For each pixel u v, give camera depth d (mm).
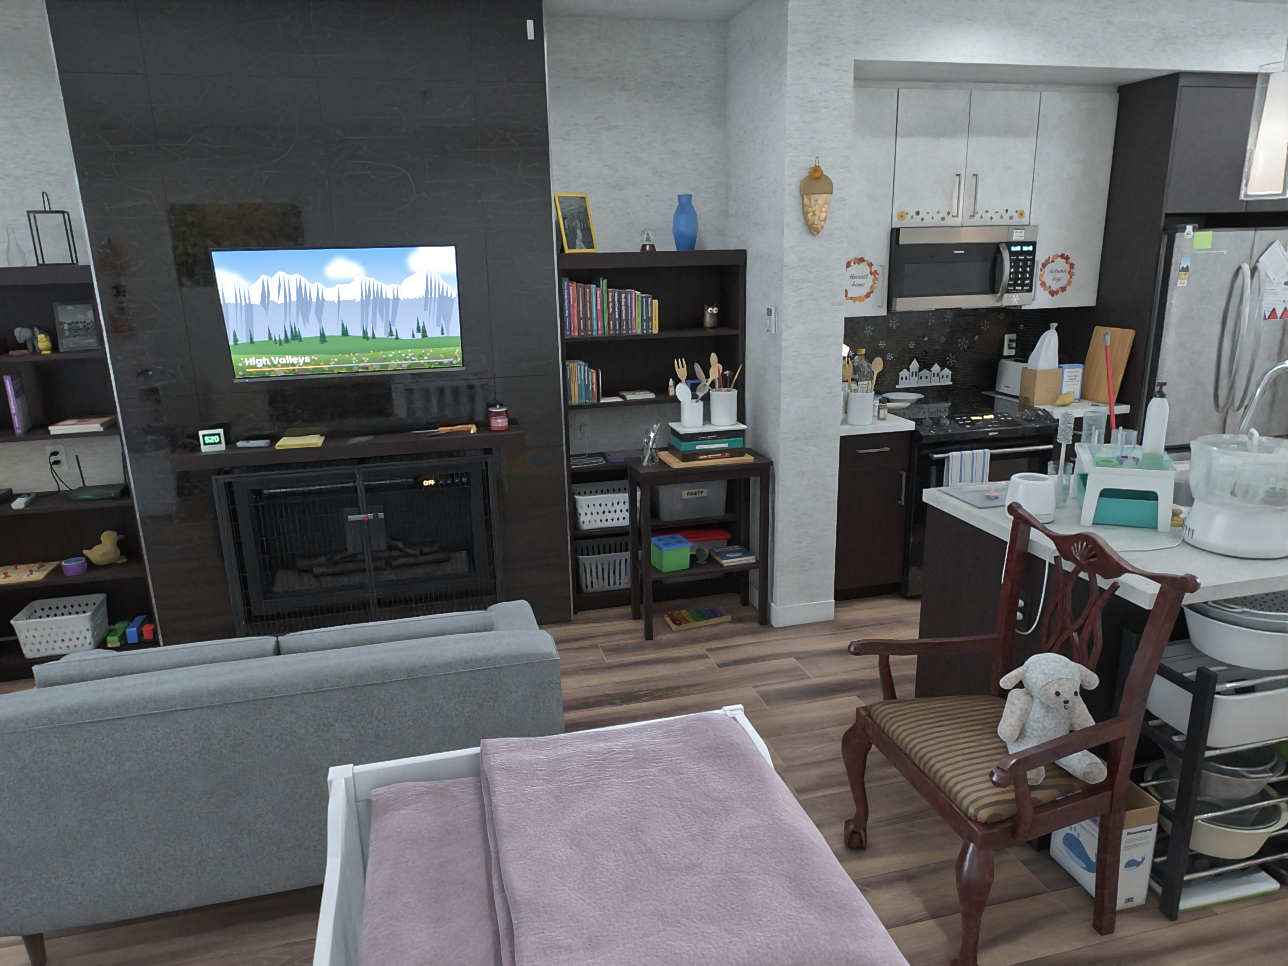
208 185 3377
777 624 4104
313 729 2189
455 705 2268
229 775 2164
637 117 4075
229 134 3352
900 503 4213
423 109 3498
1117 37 3800
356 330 3483
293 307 3385
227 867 2224
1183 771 2210
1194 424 4392
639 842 1276
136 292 3408
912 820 2715
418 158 3538
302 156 3433
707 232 4293
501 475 3953
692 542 4381
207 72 3284
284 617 3870
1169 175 4082
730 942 1078
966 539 2765
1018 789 1931
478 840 1353
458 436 3693
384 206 3552
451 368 3649
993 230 4227
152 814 2140
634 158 4118
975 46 3651
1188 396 4338
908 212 4177
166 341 3477
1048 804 2058
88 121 3229
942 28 3597
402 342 3550
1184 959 2171
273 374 3479
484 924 1184
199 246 3422
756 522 4255
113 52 3195
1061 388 4466
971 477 4164
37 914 2132
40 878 2111
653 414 4459
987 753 2177
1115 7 3763
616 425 4424
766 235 3829
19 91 3464
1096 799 2090
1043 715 2092
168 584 3712
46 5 3111
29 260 3616
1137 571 2048
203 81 3288
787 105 3517
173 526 3658
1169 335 4223
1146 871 2312
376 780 1514
